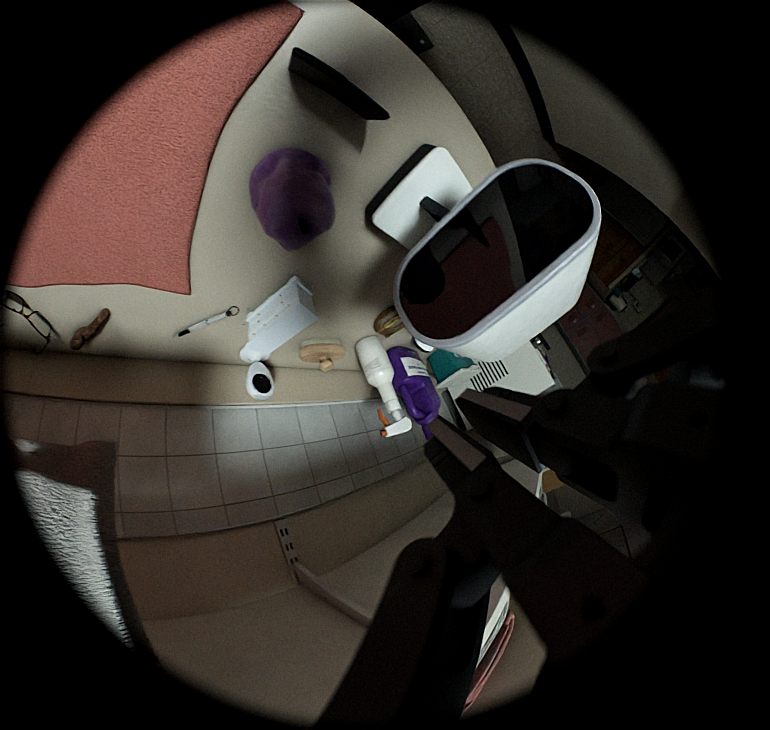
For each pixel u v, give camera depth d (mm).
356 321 467
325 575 283
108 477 69
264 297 320
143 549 140
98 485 58
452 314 152
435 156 165
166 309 245
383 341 585
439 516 434
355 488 464
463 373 697
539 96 328
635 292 1060
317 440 482
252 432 395
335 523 390
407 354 631
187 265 207
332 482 440
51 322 101
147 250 158
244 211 191
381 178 211
